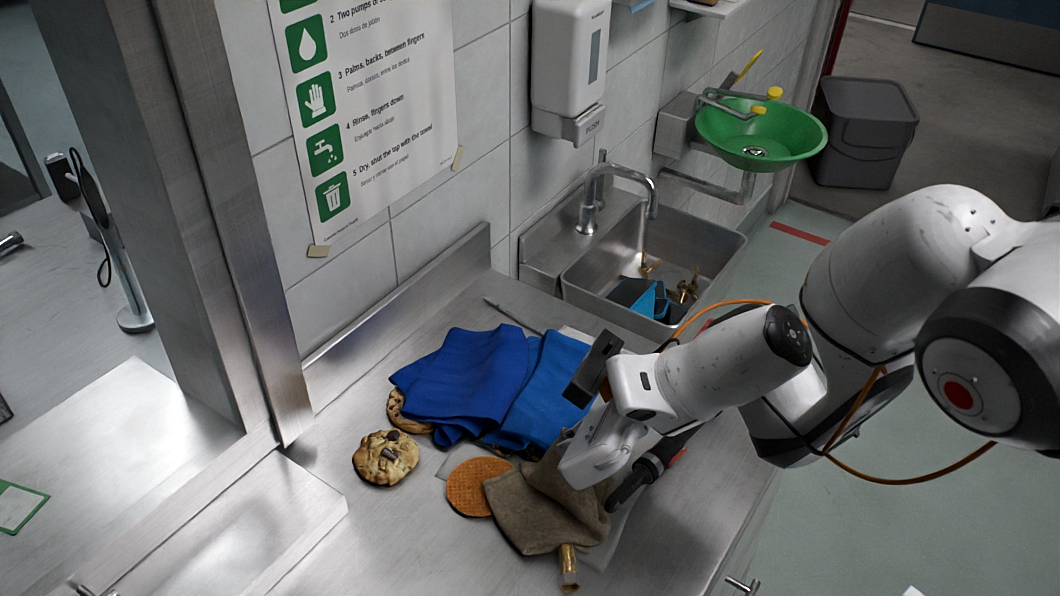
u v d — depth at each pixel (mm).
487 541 997
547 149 1467
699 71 1975
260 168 908
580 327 1306
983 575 1984
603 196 1720
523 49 1271
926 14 4462
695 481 1073
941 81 4195
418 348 1262
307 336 1092
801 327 808
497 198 1382
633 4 1323
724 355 795
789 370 779
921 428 2350
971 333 482
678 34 1775
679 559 982
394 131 1078
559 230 1608
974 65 4360
